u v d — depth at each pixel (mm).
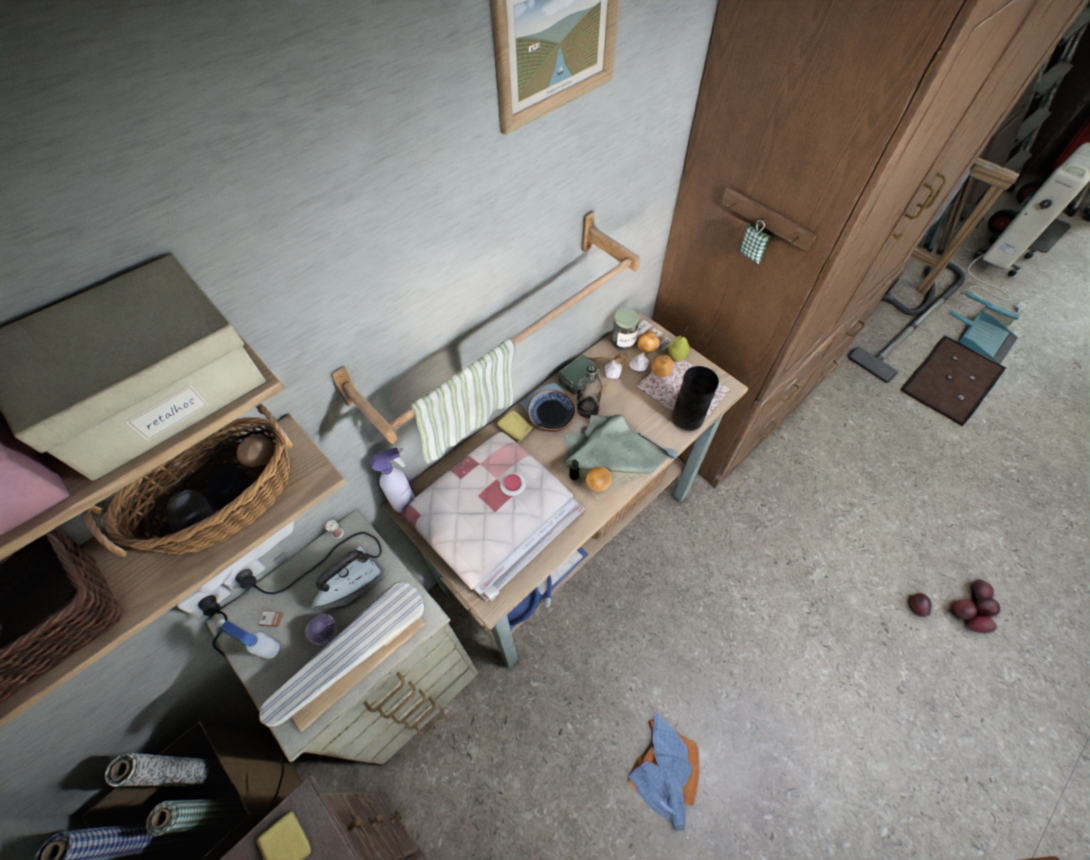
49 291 739
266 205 863
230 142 776
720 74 1392
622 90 1259
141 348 700
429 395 1190
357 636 1274
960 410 2761
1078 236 3459
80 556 927
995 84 1466
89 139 674
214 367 748
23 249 695
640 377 1866
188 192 778
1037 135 3528
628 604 2263
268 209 869
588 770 1956
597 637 2195
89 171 691
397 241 1081
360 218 993
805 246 1484
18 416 645
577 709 2058
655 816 1886
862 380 2872
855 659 2154
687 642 2185
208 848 1830
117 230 748
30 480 676
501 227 1261
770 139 1395
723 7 1296
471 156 1079
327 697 1279
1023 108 3040
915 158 1381
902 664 2145
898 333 3043
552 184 1291
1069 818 1902
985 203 2665
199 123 738
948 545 2400
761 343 1818
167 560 989
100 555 994
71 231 716
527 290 1481
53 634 919
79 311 733
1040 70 2964
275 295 969
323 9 757
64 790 1429
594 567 2345
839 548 2391
